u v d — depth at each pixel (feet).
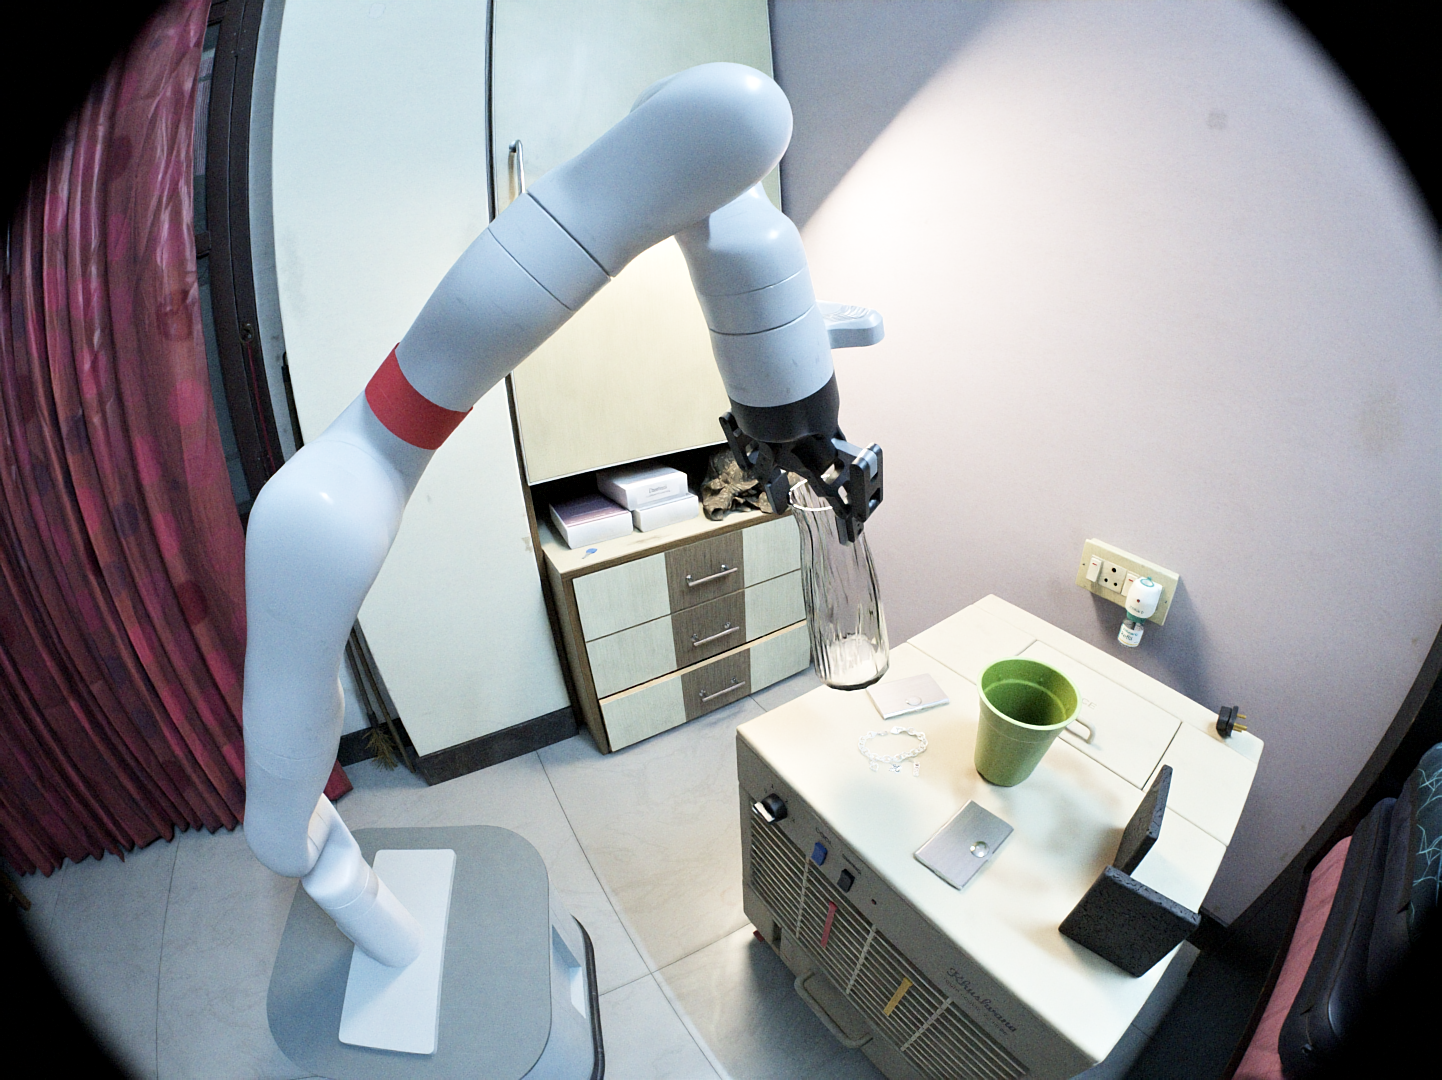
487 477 3.444
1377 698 1.132
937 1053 1.392
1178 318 1.763
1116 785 1.550
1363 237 0.778
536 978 1.787
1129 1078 1.359
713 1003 2.427
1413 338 0.729
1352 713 1.261
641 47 2.672
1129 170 1.640
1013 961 1.077
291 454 3.092
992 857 1.412
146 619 2.439
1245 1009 0.916
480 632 3.802
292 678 0.907
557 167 0.691
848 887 1.595
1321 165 0.797
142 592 2.316
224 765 3.062
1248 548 1.745
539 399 3.441
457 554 3.511
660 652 4.255
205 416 2.356
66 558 1.828
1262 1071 0.542
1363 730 1.195
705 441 4.244
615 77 2.710
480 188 2.659
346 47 1.718
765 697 4.953
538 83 2.494
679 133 0.624
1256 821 1.748
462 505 3.415
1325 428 1.260
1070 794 1.568
